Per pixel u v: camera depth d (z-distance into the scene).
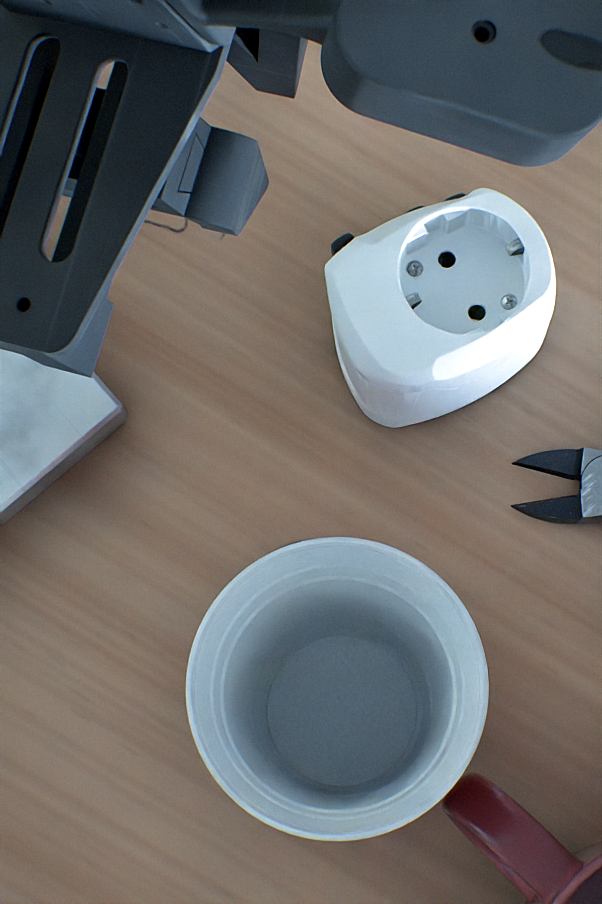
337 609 0.644
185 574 0.683
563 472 0.687
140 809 0.669
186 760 0.672
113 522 0.686
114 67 0.414
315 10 0.356
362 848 0.667
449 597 0.573
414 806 0.566
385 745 0.672
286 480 0.689
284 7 0.360
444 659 0.603
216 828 0.668
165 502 0.687
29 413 0.674
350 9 0.343
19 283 0.395
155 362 0.696
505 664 0.679
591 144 0.711
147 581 0.683
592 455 0.683
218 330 0.698
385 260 0.642
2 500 0.668
